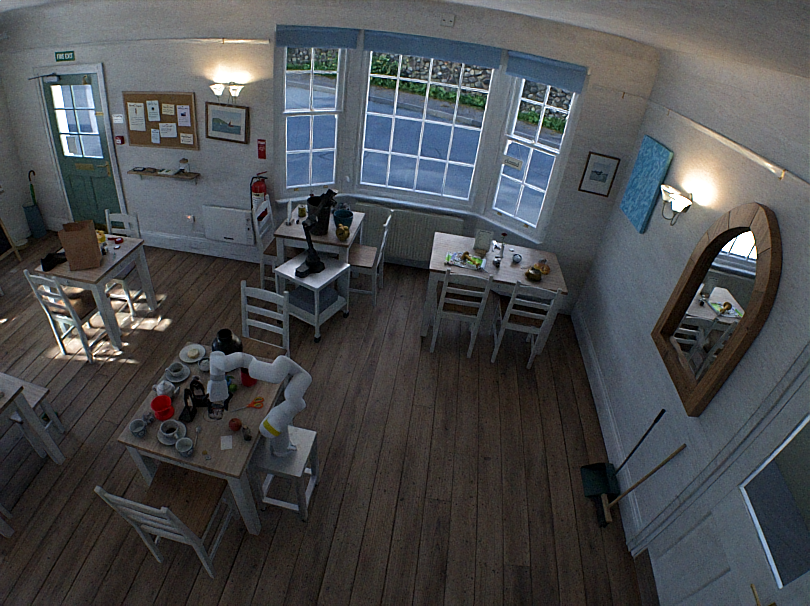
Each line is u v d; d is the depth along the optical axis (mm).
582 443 3168
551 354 4017
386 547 2368
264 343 3031
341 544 2348
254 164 4045
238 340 2330
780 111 1683
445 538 2456
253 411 2180
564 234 4086
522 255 3970
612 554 2411
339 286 4015
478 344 4030
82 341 3020
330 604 2045
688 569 1846
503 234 3757
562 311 4575
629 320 3213
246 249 4613
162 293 4046
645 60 3058
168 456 1870
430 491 2723
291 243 3816
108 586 1860
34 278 2657
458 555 2369
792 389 1477
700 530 1852
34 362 3034
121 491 2346
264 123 3794
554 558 2384
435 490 2733
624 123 3395
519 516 2620
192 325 3732
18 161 4212
